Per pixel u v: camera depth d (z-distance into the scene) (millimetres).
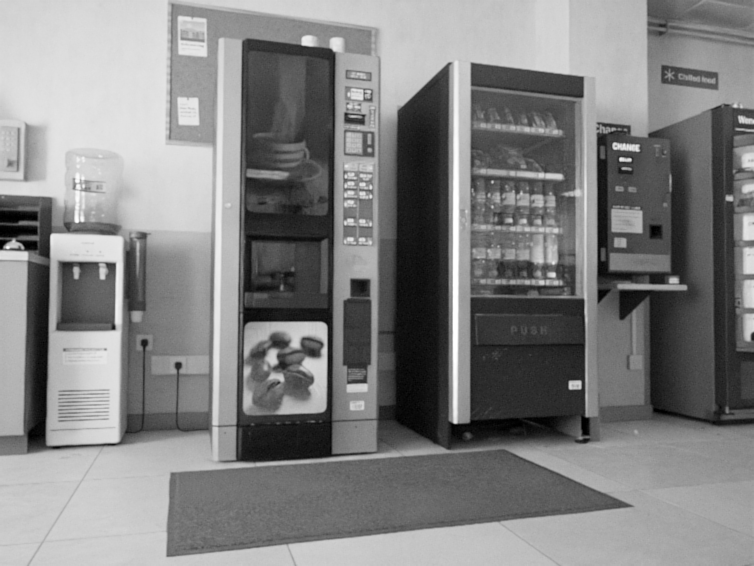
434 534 1868
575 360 3057
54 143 3320
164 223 3460
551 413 3012
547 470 2587
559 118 3319
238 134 2748
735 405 3560
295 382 2761
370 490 2287
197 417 3465
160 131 3470
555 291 3384
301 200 2793
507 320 2957
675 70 4442
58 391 2935
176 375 3453
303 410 2767
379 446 3048
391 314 3807
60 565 1627
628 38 3891
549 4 3987
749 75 4630
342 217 2863
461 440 3199
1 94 3257
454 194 2916
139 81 3447
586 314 3077
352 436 2847
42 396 3115
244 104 2740
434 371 3116
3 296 2765
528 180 3426
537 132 3265
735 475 2556
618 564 1656
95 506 2108
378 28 3841
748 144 3572
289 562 1656
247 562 1654
